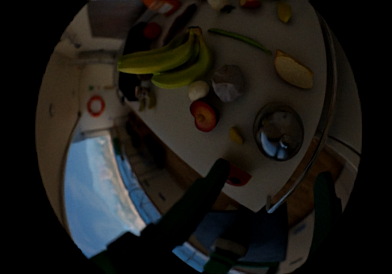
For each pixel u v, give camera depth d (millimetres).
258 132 104
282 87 112
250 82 145
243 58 141
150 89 354
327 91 93
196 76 176
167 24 250
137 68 127
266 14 78
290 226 574
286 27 66
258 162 155
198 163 247
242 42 133
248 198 171
